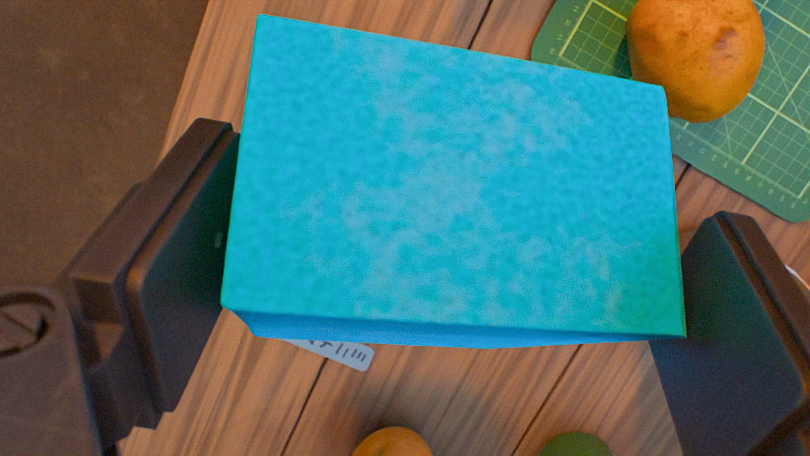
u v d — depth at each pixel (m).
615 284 0.089
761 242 0.087
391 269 0.080
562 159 0.092
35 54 1.217
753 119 0.365
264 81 0.083
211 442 0.460
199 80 0.378
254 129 0.080
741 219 0.091
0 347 0.055
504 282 0.084
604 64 0.360
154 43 1.199
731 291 0.084
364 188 0.082
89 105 1.243
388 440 0.411
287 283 0.076
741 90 0.304
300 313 0.076
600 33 0.355
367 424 0.448
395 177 0.084
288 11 0.363
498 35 0.361
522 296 0.084
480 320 0.082
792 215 0.381
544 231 0.088
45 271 1.364
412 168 0.085
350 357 0.430
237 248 0.076
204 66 0.375
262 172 0.079
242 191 0.078
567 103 0.095
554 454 0.424
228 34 0.369
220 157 0.083
